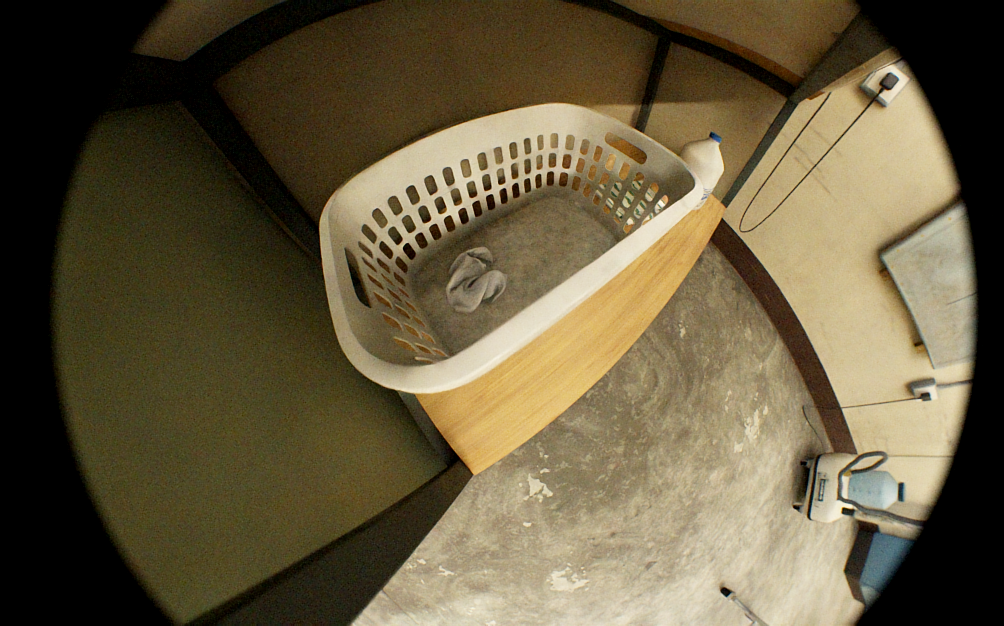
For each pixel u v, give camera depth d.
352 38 0.129
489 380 0.417
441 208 0.636
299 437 0.143
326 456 0.163
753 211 0.551
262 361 0.146
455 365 0.160
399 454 0.316
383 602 0.273
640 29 0.301
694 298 0.744
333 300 0.184
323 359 0.287
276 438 0.112
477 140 0.368
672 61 0.388
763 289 0.667
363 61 0.179
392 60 0.209
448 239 0.512
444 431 0.379
